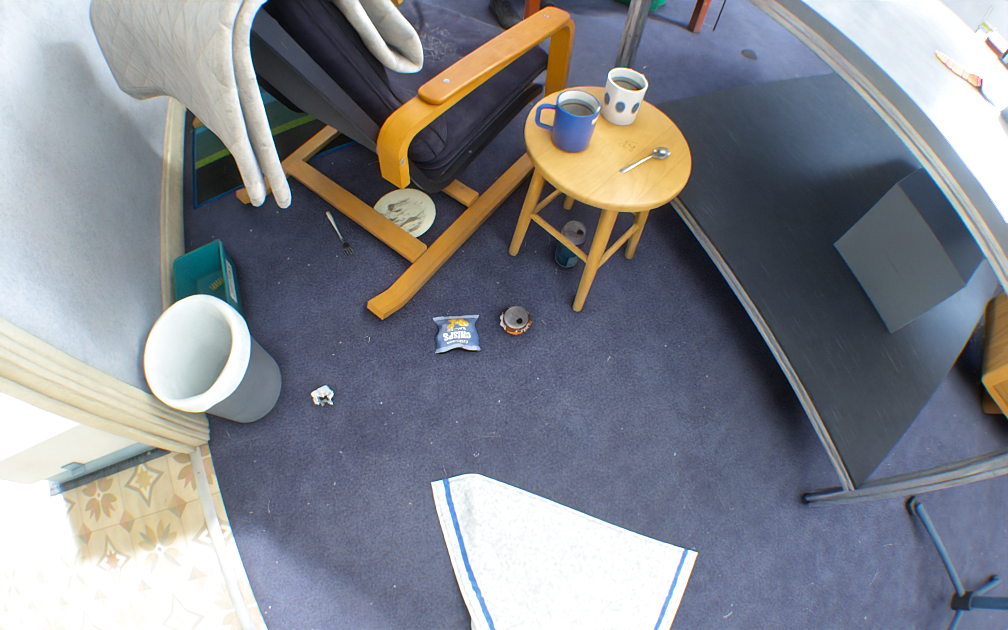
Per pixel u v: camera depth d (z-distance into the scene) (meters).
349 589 0.853
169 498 0.914
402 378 1.079
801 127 1.219
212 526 0.891
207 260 1.151
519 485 0.969
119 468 0.930
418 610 0.838
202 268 1.166
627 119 0.831
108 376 0.657
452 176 1.089
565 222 1.285
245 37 0.398
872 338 0.880
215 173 1.377
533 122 0.846
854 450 0.759
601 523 0.924
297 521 0.917
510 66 1.065
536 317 1.153
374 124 0.733
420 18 1.168
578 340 1.126
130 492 0.908
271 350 1.103
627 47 0.969
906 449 0.954
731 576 0.851
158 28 0.487
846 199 1.083
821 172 1.127
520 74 1.071
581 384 1.075
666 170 0.799
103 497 0.891
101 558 0.811
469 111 1.041
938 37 0.577
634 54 0.995
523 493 0.957
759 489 0.945
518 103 1.148
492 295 1.179
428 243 1.248
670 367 1.093
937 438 0.957
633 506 0.943
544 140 0.823
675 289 1.193
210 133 1.475
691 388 1.068
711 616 0.810
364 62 0.619
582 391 1.068
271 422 1.020
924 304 0.755
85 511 0.864
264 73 0.916
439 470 0.983
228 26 0.371
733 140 1.158
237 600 0.814
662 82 1.615
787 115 1.241
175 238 1.191
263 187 0.595
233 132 0.482
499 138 1.434
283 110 1.512
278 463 0.976
